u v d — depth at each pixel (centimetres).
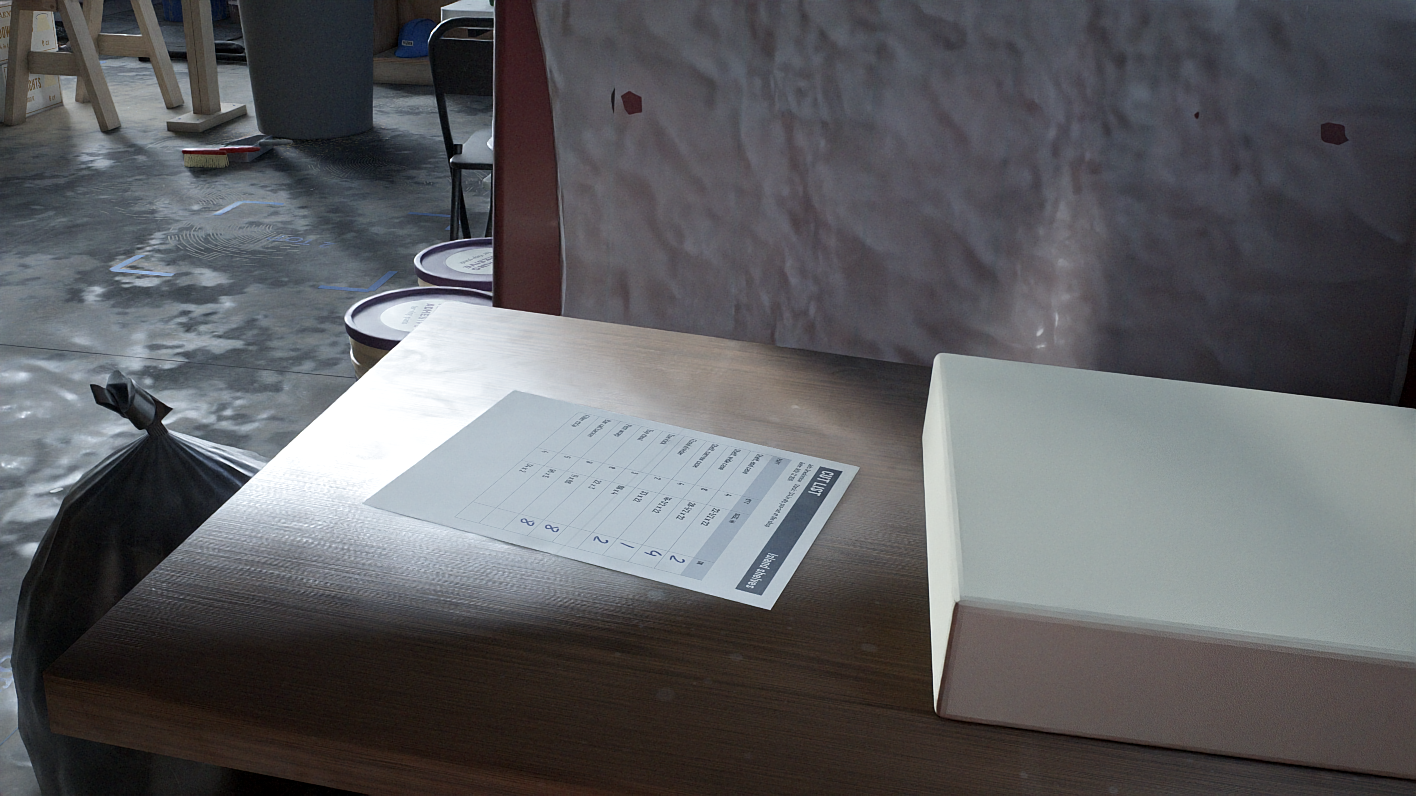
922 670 78.2
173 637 75.4
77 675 71.5
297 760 70.7
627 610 81.5
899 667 78.3
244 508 89.0
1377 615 72.6
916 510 96.1
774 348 122.4
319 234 423.5
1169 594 73.0
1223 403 98.4
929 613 83.8
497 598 81.6
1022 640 71.3
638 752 69.6
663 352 119.5
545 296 171.1
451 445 99.6
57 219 432.2
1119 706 72.1
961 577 73.1
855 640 80.5
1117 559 76.1
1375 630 71.2
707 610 82.2
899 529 93.4
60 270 385.6
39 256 397.0
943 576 77.6
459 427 102.6
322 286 377.8
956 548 76.0
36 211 440.1
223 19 836.9
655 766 68.7
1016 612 70.8
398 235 424.4
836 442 105.4
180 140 536.2
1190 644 70.2
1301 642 69.7
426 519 89.5
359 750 69.7
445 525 89.0
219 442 284.9
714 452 102.0
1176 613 71.3
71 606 163.7
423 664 75.0
